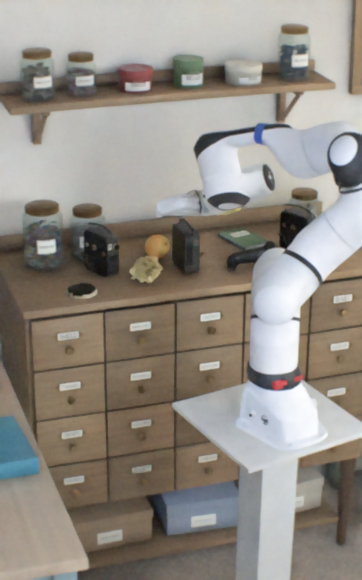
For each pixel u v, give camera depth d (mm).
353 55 3553
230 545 3780
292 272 2646
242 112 3536
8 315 3375
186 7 3360
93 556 3527
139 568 3668
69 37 3291
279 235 3438
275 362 2761
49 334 3135
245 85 3362
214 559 3712
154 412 3324
